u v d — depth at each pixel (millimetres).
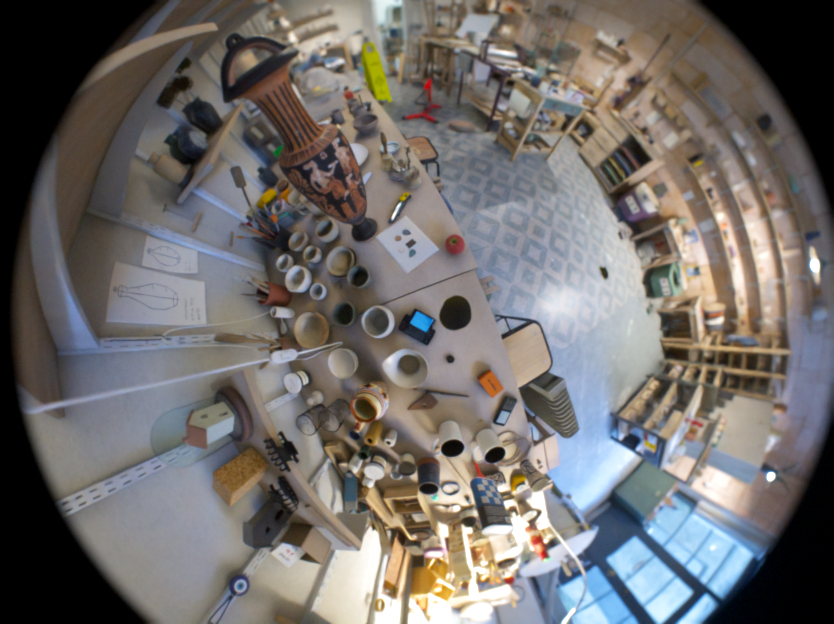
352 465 419
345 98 568
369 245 527
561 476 1249
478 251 1392
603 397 1309
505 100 1276
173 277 162
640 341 1345
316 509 192
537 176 1458
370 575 207
